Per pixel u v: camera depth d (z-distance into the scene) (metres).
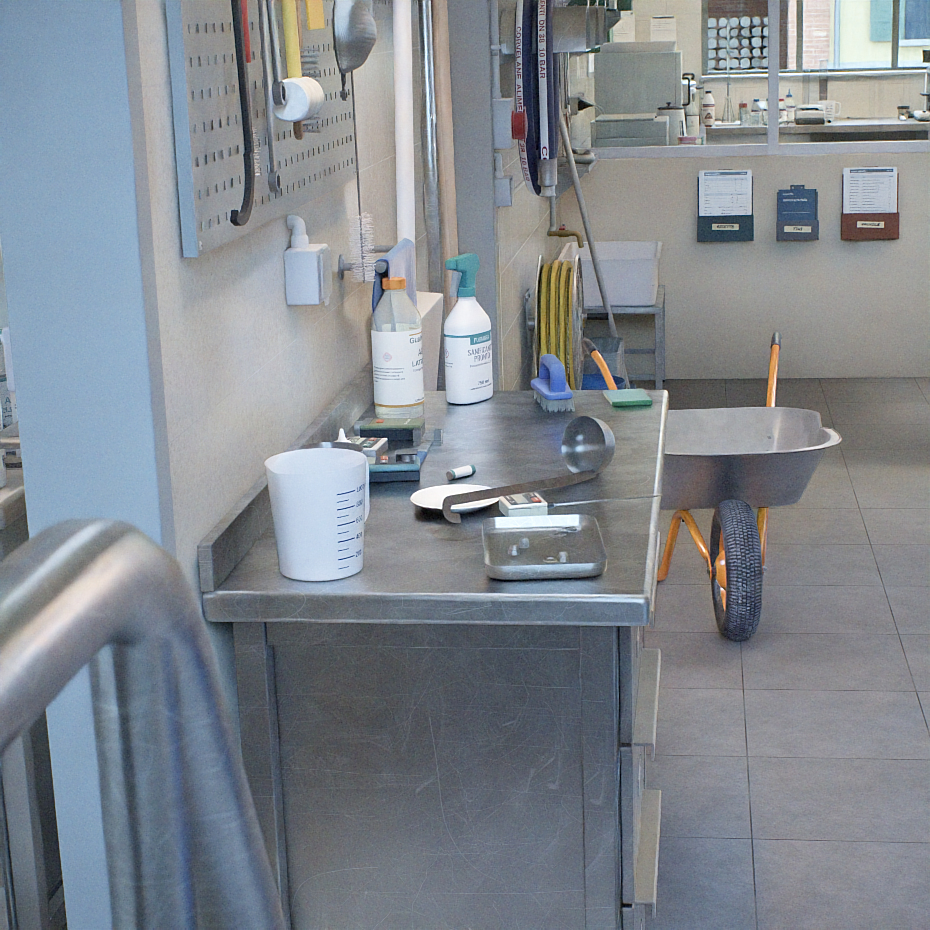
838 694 4.206
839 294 7.660
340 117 3.042
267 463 2.223
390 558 2.287
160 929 0.468
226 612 2.180
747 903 3.241
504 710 2.238
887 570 5.109
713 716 4.103
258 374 2.481
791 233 7.553
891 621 4.688
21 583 0.372
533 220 6.495
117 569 0.408
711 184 7.602
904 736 3.952
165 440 2.010
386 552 2.313
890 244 7.581
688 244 7.690
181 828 0.467
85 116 1.891
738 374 7.801
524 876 2.291
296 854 2.324
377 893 2.323
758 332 7.745
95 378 1.961
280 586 2.189
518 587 2.154
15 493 2.675
